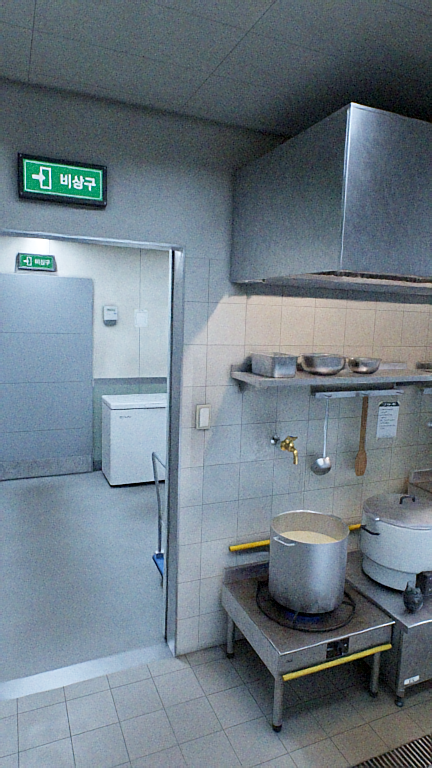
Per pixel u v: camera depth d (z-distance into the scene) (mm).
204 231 2245
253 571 2528
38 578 3190
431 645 2260
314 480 2702
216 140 2207
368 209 1573
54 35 1544
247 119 2152
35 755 1925
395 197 1608
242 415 2463
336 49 1569
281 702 2054
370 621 2199
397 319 2773
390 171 1586
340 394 2634
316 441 2669
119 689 2276
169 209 2167
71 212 2007
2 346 4780
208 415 2377
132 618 2807
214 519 2484
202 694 2263
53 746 1967
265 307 2427
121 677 2351
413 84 1783
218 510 2486
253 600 2331
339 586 2196
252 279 2123
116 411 4739
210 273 2286
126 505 4443
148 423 4887
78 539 3752
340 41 1523
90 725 2073
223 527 2512
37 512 4224
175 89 1888
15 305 4774
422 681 2272
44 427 5047
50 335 4942
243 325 2393
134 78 1810
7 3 1390
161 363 5499
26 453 5013
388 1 1325
